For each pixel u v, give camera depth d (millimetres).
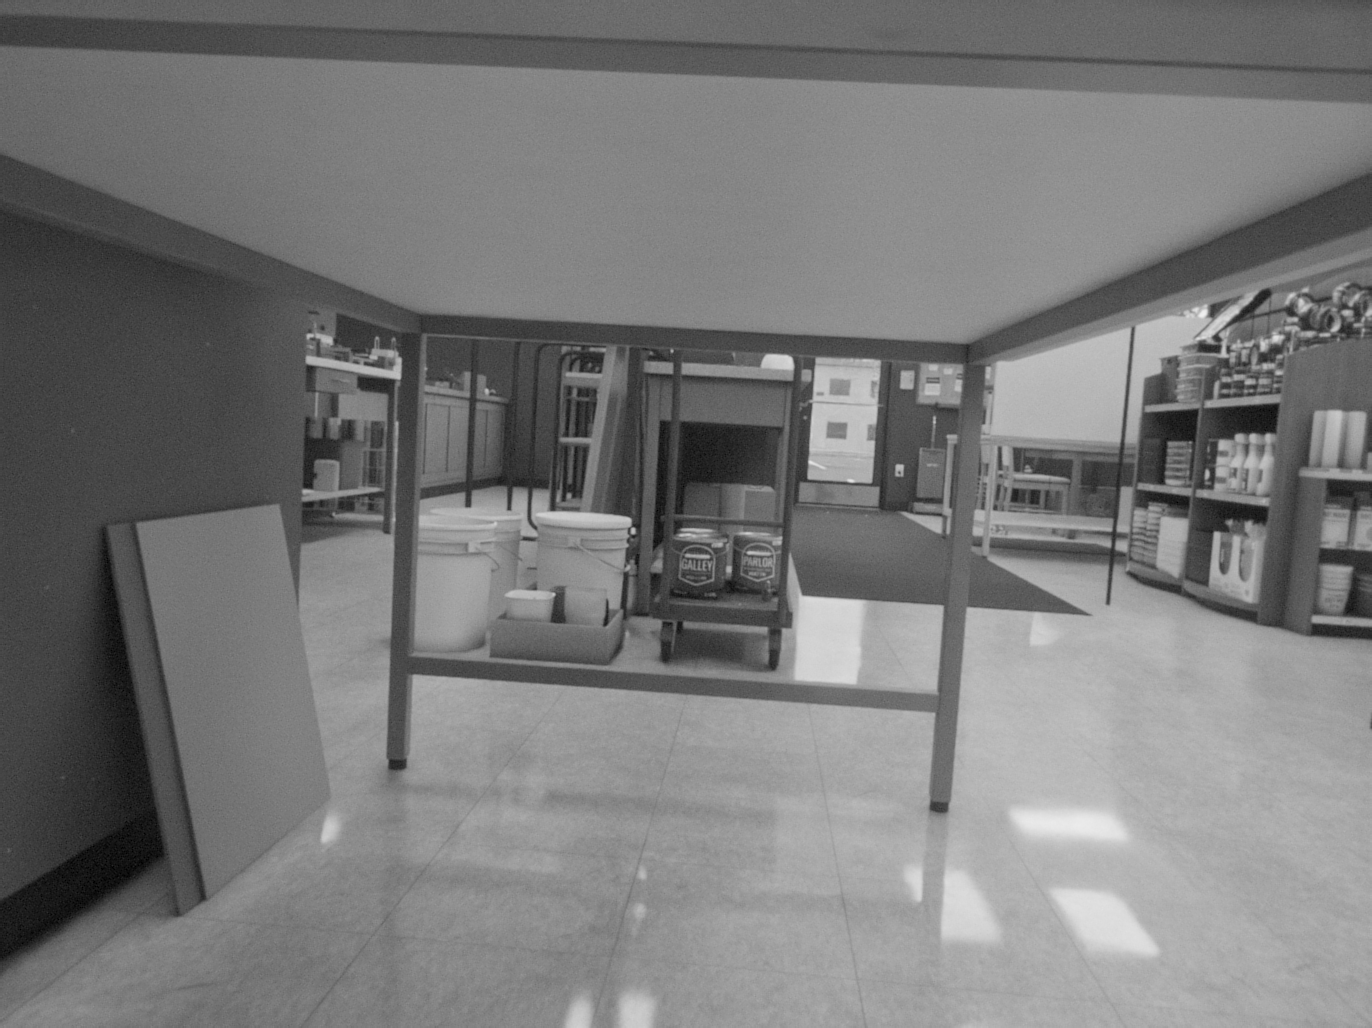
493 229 1019
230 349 1596
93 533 1294
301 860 1536
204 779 1428
